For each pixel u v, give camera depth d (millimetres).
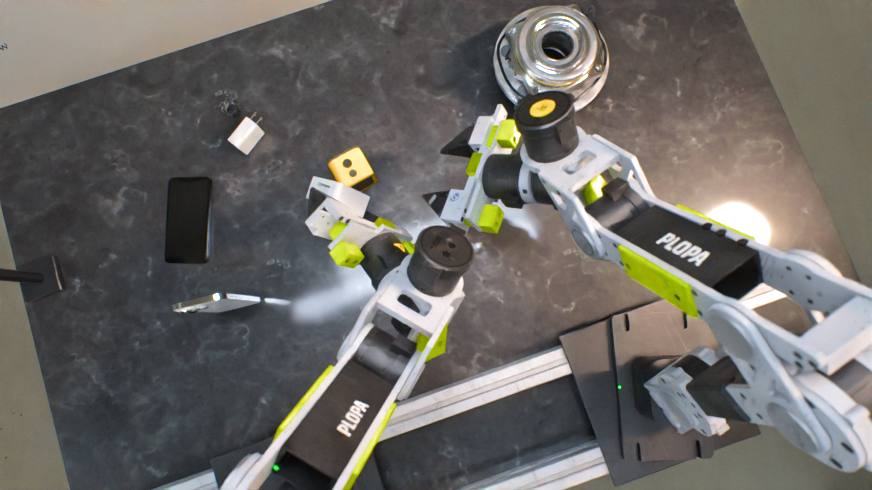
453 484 767
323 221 551
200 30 1021
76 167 833
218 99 845
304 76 848
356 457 399
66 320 802
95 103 846
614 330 737
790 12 1627
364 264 597
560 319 796
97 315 803
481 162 616
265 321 800
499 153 629
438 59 850
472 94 842
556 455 759
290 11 1059
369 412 441
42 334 800
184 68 852
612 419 732
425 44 853
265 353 793
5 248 1556
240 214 821
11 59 924
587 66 735
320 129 837
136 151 835
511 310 798
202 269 810
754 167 823
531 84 752
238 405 784
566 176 509
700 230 433
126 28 949
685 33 852
